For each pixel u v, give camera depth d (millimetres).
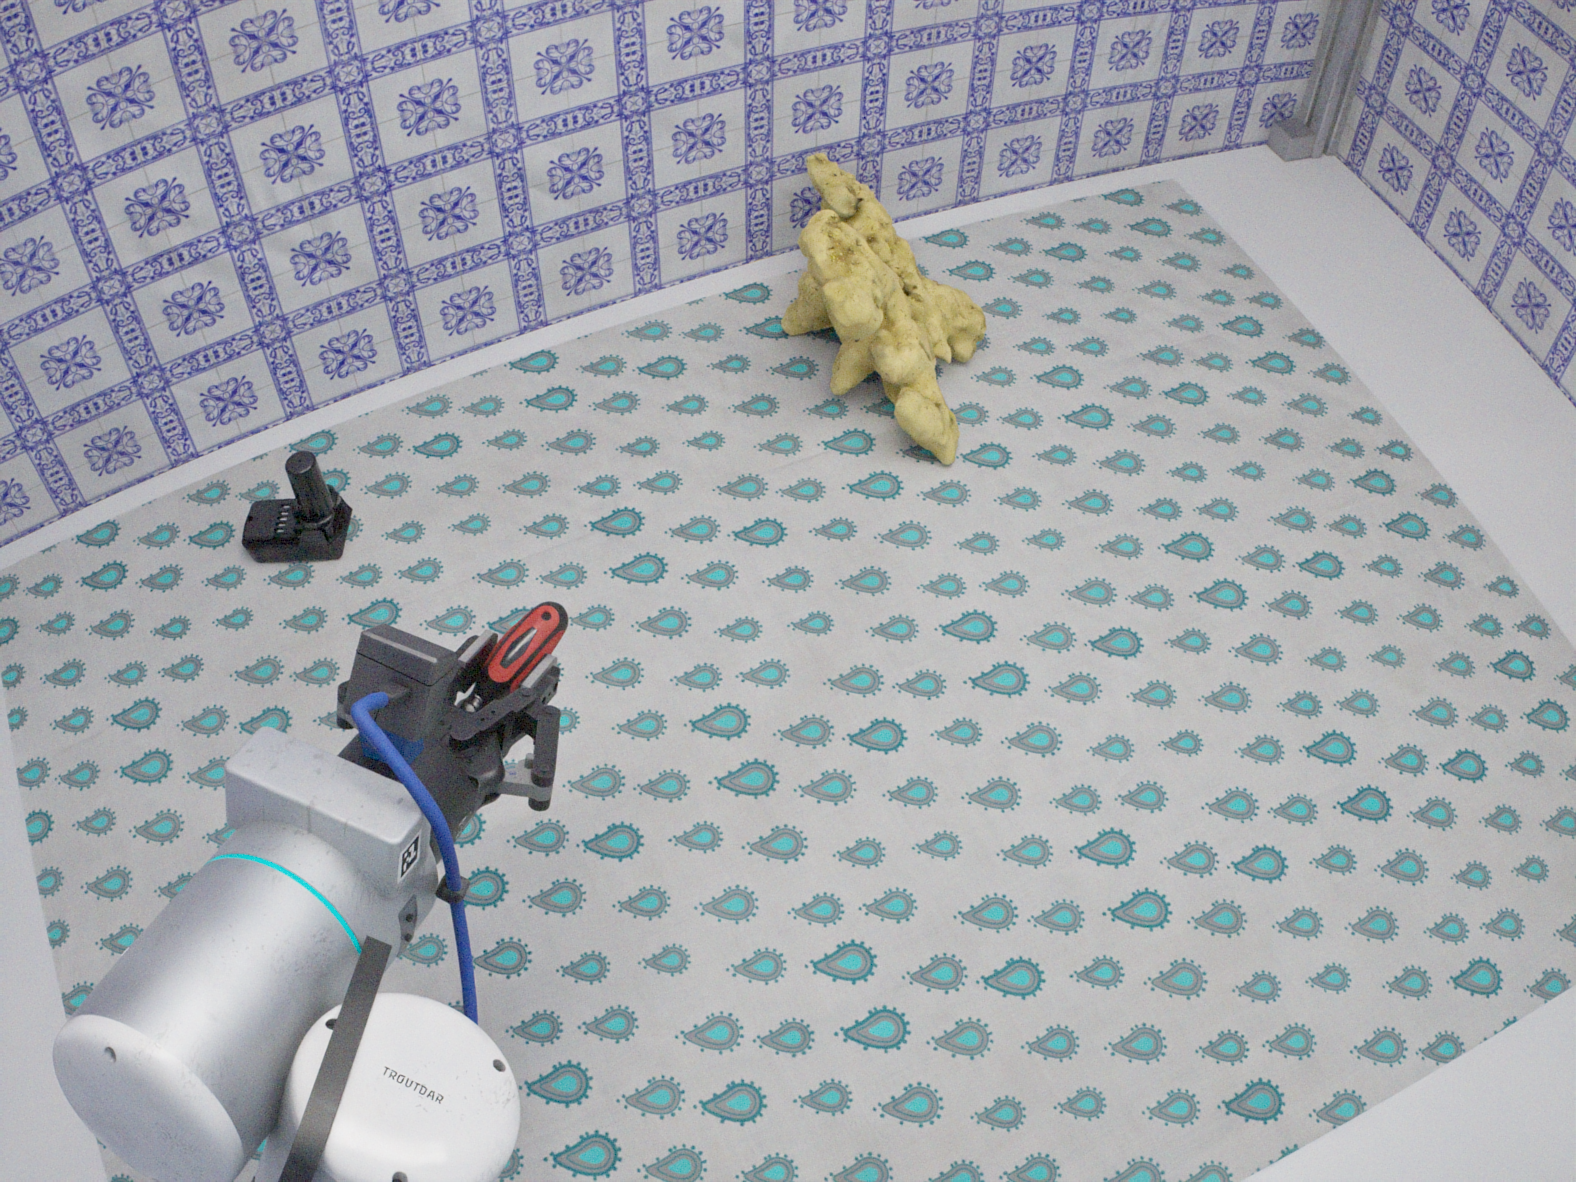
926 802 1076
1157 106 1341
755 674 1123
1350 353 1297
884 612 1149
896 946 1027
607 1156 961
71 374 1076
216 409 1193
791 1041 997
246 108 945
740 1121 972
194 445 1215
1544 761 1099
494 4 964
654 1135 968
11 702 1116
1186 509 1201
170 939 576
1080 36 1219
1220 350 1289
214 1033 555
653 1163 960
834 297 1080
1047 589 1161
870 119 1227
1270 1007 1008
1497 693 1127
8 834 1063
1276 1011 1007
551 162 1129
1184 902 1043
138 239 999
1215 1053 993
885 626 1143
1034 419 1242
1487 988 1014
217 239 1039
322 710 1109
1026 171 1363
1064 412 1247
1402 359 1297
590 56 1047
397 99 1004
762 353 1274
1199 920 1037
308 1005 598
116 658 1133
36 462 1134
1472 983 1015
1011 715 1109
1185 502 1204
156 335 1090
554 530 1184
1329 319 1317
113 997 551
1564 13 1026
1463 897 1046
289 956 594
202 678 1123
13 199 901
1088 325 1298
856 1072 987
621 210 1209
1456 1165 957
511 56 1015
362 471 1215
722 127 1170
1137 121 1351
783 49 1117
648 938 1029
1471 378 1292
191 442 1210
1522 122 1156
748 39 1093
